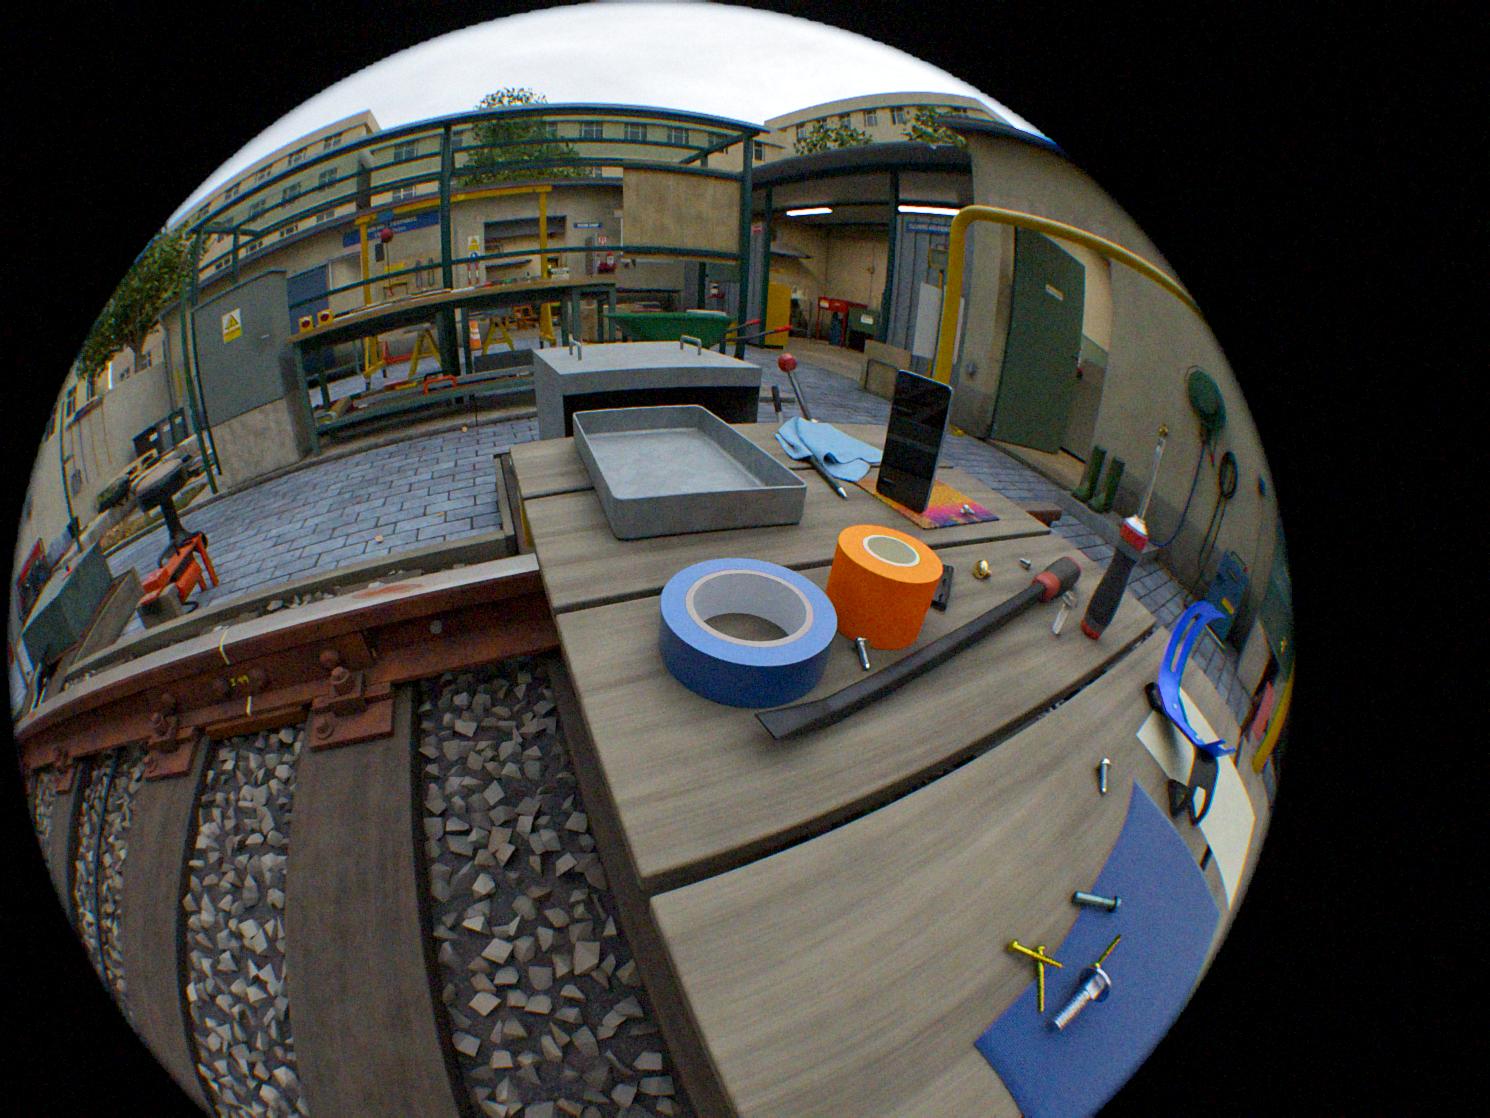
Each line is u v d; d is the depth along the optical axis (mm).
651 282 7250
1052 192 1173
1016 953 167
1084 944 156
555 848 650
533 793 729
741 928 200
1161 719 274
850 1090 133
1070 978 144
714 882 218
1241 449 751
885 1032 153
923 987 166
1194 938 107
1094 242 237
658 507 443
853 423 2882
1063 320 2381
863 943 189
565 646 348
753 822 243
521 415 2720
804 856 227
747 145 2230
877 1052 146
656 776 266
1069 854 204
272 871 541
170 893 430
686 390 1660
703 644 294
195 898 466
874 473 640
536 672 924
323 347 2504
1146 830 198
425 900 561
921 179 2698
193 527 1932
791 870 221
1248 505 855
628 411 694
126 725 617
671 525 459
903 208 3822
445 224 2176
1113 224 814
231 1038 310
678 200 2549
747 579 357
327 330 1935
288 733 736
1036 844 214
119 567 1695
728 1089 142
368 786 655
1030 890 193
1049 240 1866
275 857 556
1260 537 789
